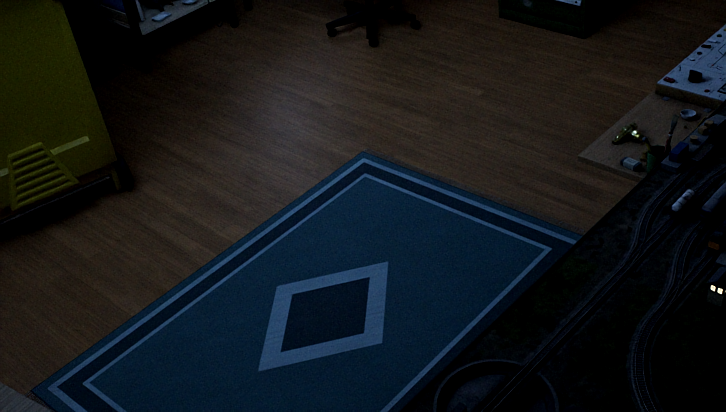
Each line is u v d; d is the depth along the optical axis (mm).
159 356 3478
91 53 5297
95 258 4040
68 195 4308
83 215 4327
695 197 2510
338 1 6008
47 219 4336
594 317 2214
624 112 4491
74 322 3706
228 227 4109
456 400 2086
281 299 3660
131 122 5010
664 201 2541
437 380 2110
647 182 2627
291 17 5891
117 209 4334
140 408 3272
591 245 2432
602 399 2007
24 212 4219
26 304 3837
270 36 5695
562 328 2186
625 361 2088
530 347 2159
